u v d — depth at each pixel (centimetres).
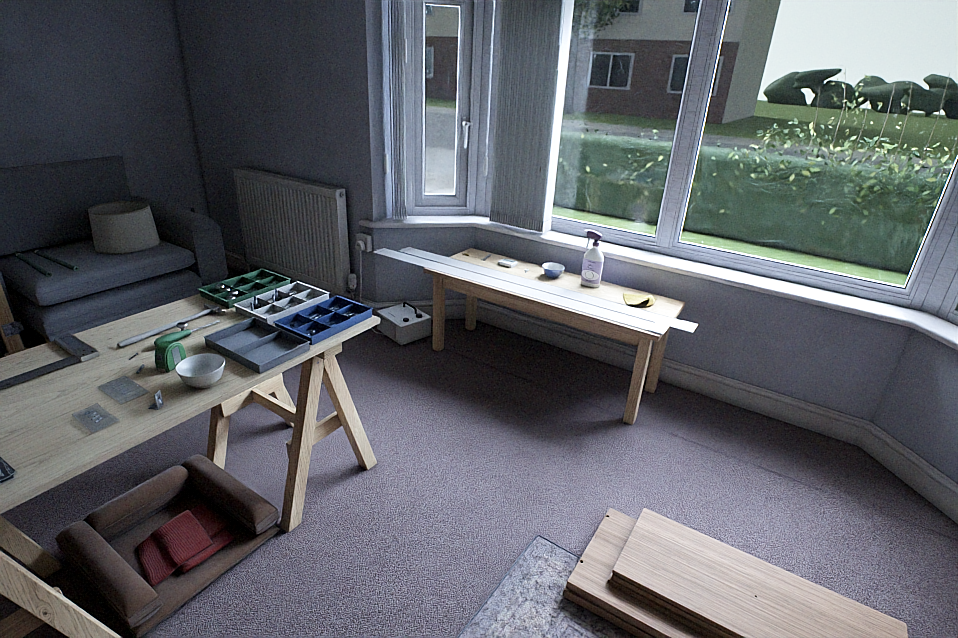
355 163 272.2
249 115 306.6
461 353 274.9
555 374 260.0
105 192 278.3
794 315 216.7
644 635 136.6
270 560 156.0
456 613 143.5
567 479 193.2
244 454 197.4
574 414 230.3
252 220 323.5
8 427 108.6
